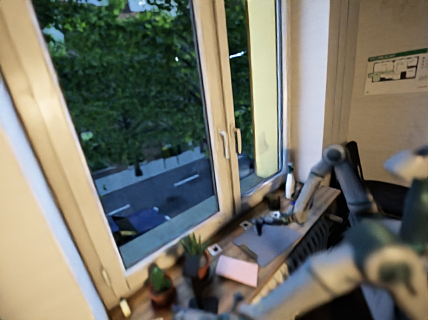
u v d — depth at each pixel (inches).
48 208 16.83
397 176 17.12
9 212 13.37
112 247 27.23
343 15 47.68
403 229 19.20
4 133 12.58
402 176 16.75
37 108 20.17
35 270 14.91
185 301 29.14
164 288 28.60
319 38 45.09
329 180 62.20
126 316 27.50
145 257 32.56
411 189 18.00
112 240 27.34
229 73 36.39
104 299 28.56
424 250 18.52
